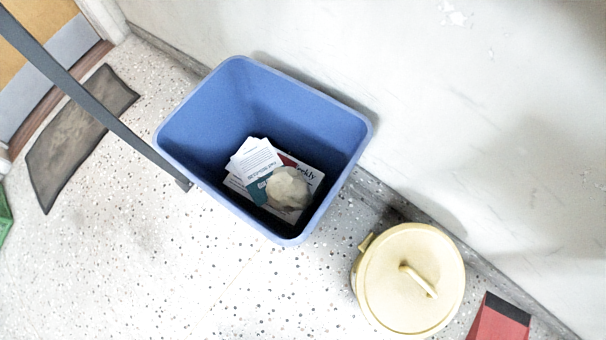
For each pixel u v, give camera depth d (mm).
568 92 157
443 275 411
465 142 319
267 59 487
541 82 175
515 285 505
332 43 340
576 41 121
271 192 488
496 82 216
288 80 408
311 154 606
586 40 113
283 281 589
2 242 548
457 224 510
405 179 520
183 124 416
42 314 487
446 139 344
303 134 544
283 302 571
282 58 452
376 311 390
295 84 406
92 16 729
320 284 589
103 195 649
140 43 899
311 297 577
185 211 644
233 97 505
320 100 405
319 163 623
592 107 144
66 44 760
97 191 653
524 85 193
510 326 528
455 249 426
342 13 282
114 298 543
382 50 294
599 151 162
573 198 227
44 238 582
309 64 418
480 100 250
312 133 516
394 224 645
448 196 454
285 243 315
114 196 650
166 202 650
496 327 531
